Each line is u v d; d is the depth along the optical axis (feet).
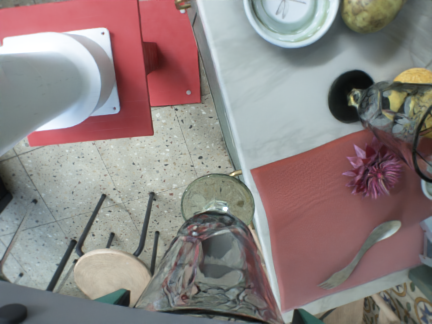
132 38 1.249
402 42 0.938
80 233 4.604
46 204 4.308
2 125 0.574
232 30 0.874
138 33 1.243
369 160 1.043
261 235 1.237
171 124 3.993
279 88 0.970
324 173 1.131
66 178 4.159
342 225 1.264
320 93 0.991
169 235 4.795
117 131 1.427
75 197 4.310
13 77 0.662
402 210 1.276
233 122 1.007
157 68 3.614
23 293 0.190
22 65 0.704
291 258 1.312
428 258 1.346
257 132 1.030
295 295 1.438
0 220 4.345
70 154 4.008
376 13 0.748
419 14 0.900
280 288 1.398
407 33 0.925
